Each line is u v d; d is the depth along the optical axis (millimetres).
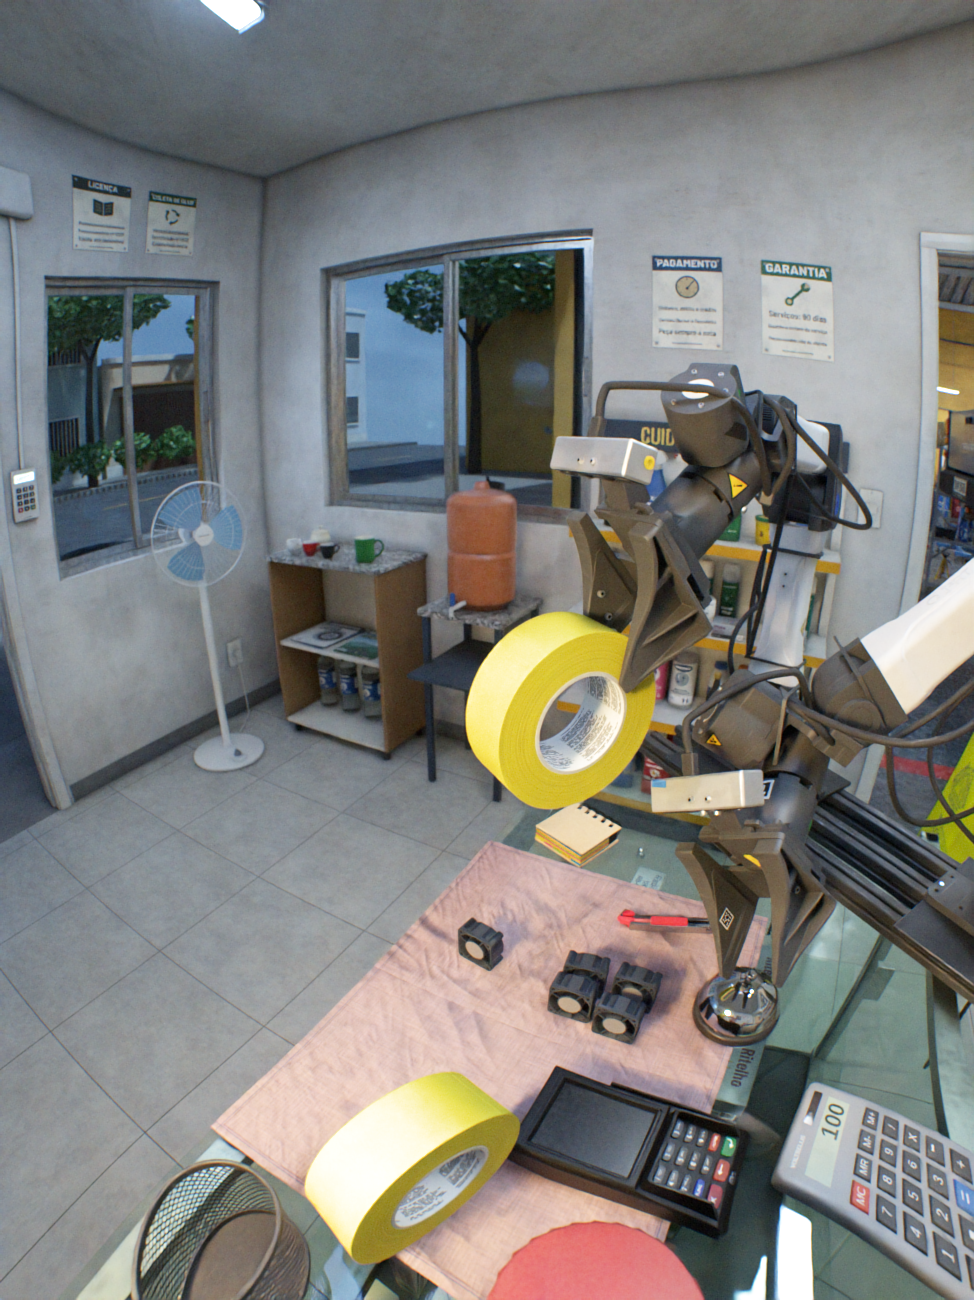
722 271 1749
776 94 1411
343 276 2499
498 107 1826
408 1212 300
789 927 417
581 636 433
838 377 1696
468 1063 467
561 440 456
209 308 2455
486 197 2009
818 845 685
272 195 2415
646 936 609
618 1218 320
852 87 1314
